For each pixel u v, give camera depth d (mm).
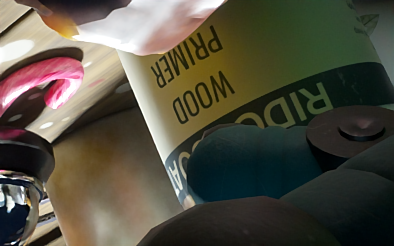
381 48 420
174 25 242
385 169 55
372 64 312
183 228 51
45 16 240
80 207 496
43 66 378
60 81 405
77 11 234
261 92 294
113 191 488
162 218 485
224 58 298
